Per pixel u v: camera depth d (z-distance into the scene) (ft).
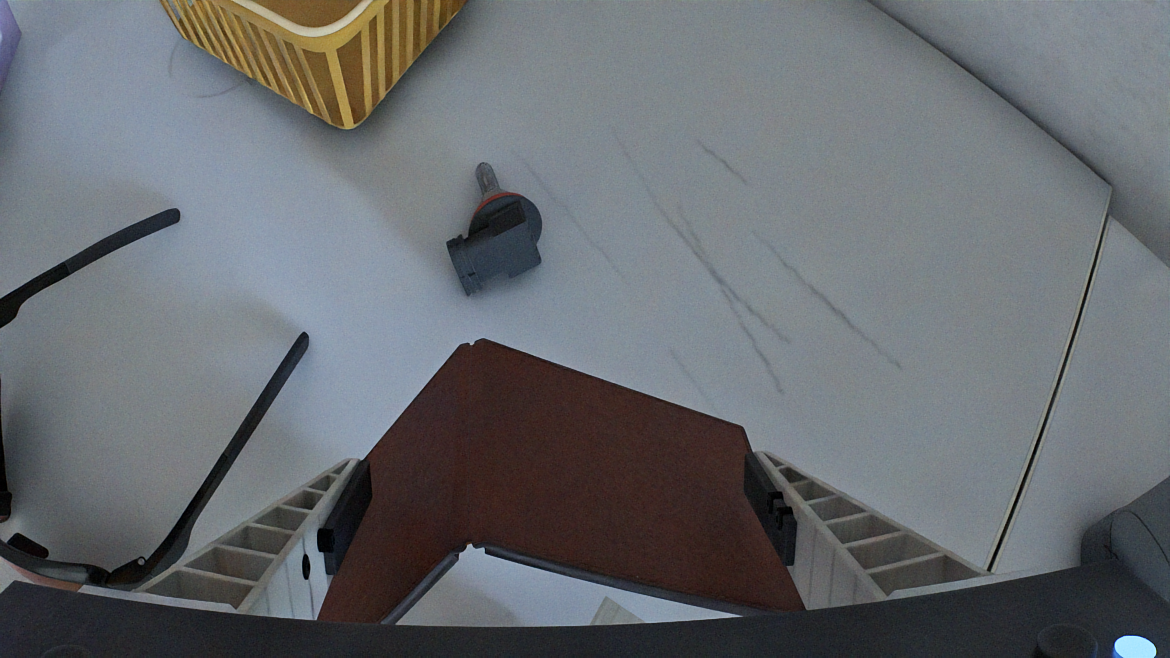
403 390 1.062
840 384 1.127
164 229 1.130
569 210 1.208
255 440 1.008
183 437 0.996
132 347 1.042
